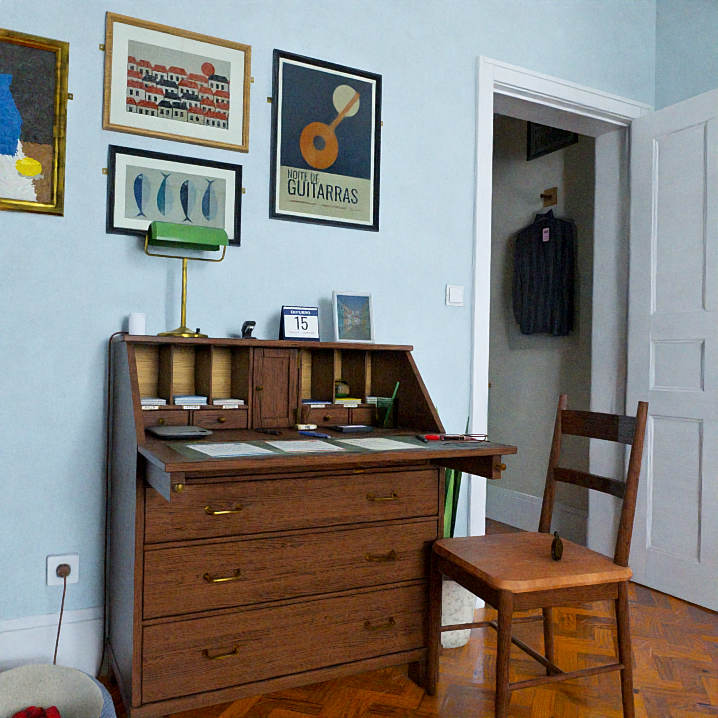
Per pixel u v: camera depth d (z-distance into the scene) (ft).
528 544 6.207
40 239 6.389
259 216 7.400
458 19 8.629
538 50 9.254
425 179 8.400
